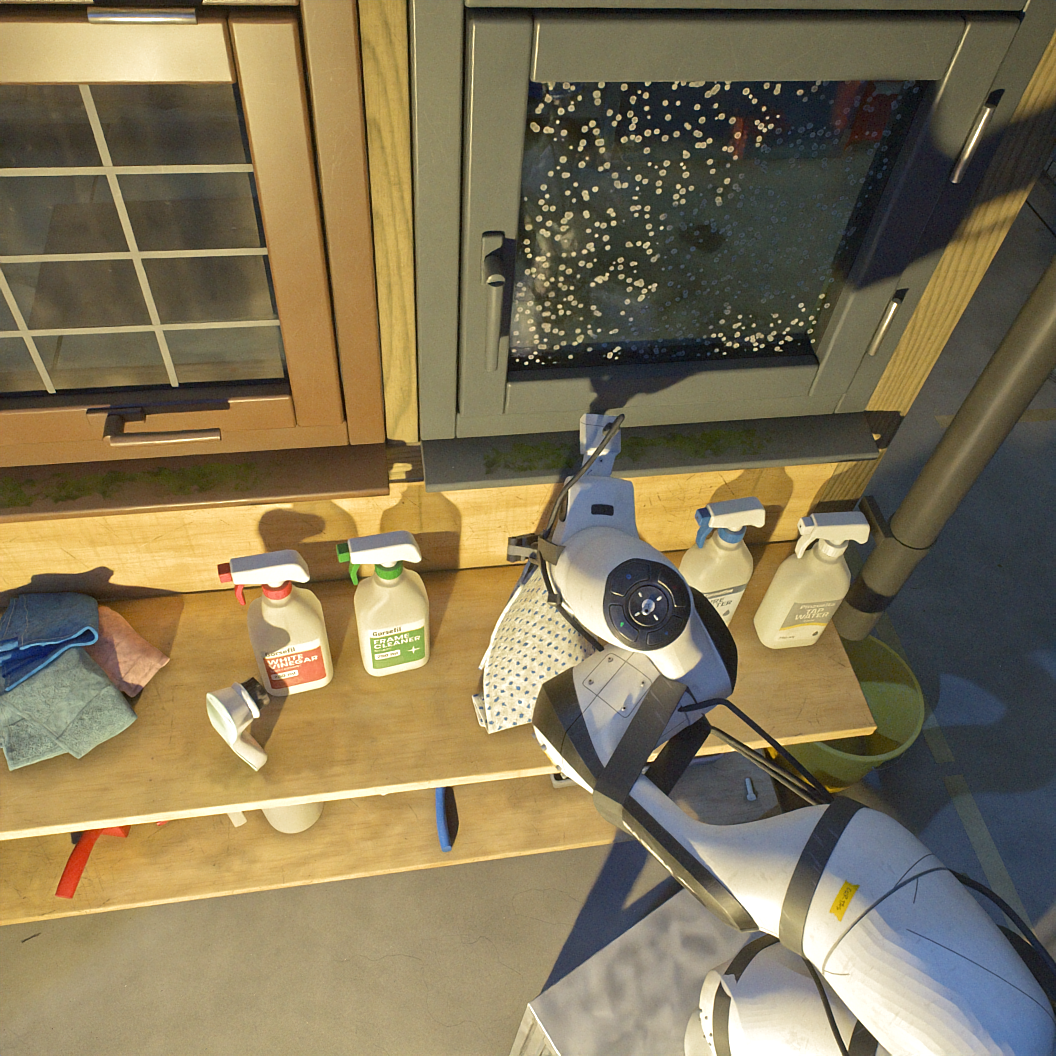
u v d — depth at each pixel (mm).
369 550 1090
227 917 1656
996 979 540
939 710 2019
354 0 753
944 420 2593
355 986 1601
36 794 1151
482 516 1316
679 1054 1157
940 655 2107
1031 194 3374
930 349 1187
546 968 1640
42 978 1575
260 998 1579
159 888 1489
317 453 1147
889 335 1150
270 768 1193
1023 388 1110
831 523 1165
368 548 1091
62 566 1259
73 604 1262
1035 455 2533
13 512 1069
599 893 1727
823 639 1375
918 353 1190
